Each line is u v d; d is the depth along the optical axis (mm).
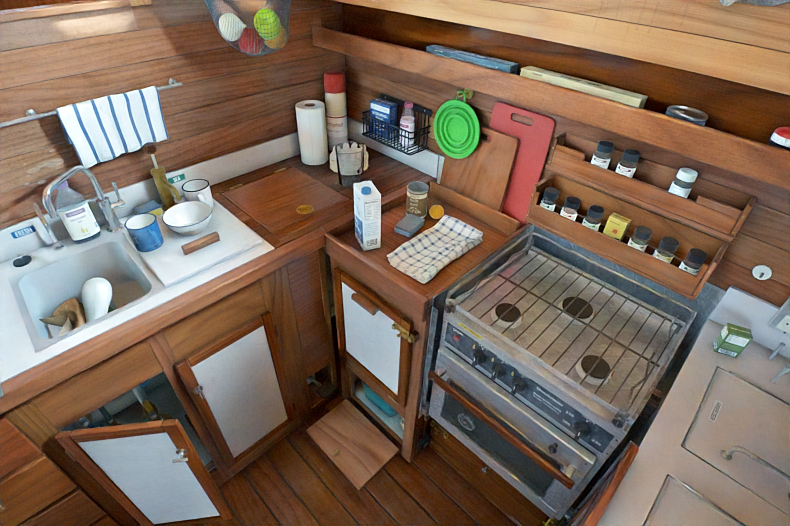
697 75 940
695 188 1044
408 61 1331
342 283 1424
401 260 1305
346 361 1745
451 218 1444
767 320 1042
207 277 1186
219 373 1332
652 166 1096
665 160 1073
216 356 1288
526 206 1417
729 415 914
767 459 833
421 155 1683
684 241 1118
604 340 1101
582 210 1297
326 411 1924
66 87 1143
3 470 947
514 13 1026
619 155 1145
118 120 1228
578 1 912
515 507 1471
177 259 1218
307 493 1638
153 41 1244
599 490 863
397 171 1721
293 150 1791
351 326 1522
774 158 784
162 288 1144
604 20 893
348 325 1537
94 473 1136
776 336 1042
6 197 1158
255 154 1669
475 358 1095
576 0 914
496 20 1067
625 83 1058
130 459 1128
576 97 1010
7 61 1025
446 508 1607
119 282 1392
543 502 1166
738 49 752
